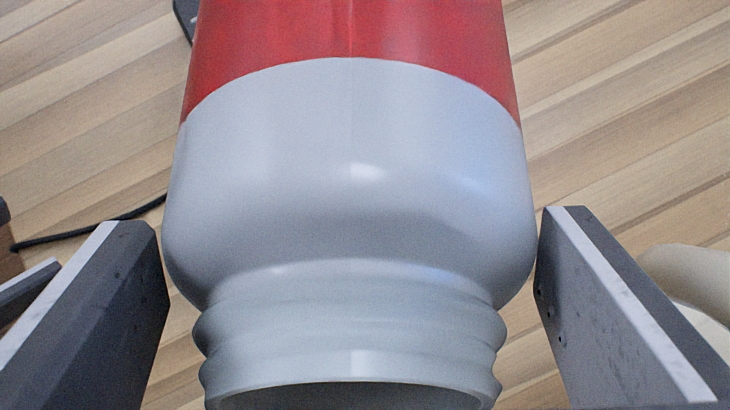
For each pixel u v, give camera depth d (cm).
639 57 51.6
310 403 13.0
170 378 52.3
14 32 58.3
